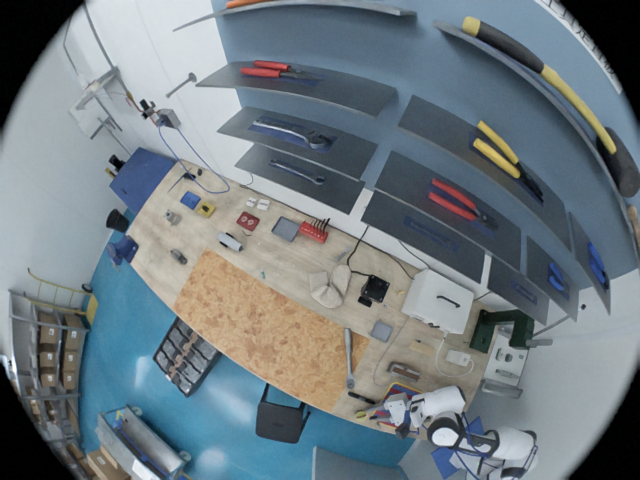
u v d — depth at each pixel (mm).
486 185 310
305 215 917
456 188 353
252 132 398
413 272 829
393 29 162
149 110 577
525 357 703
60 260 1041
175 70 371
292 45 244
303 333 744
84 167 1102
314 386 670
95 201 1436
